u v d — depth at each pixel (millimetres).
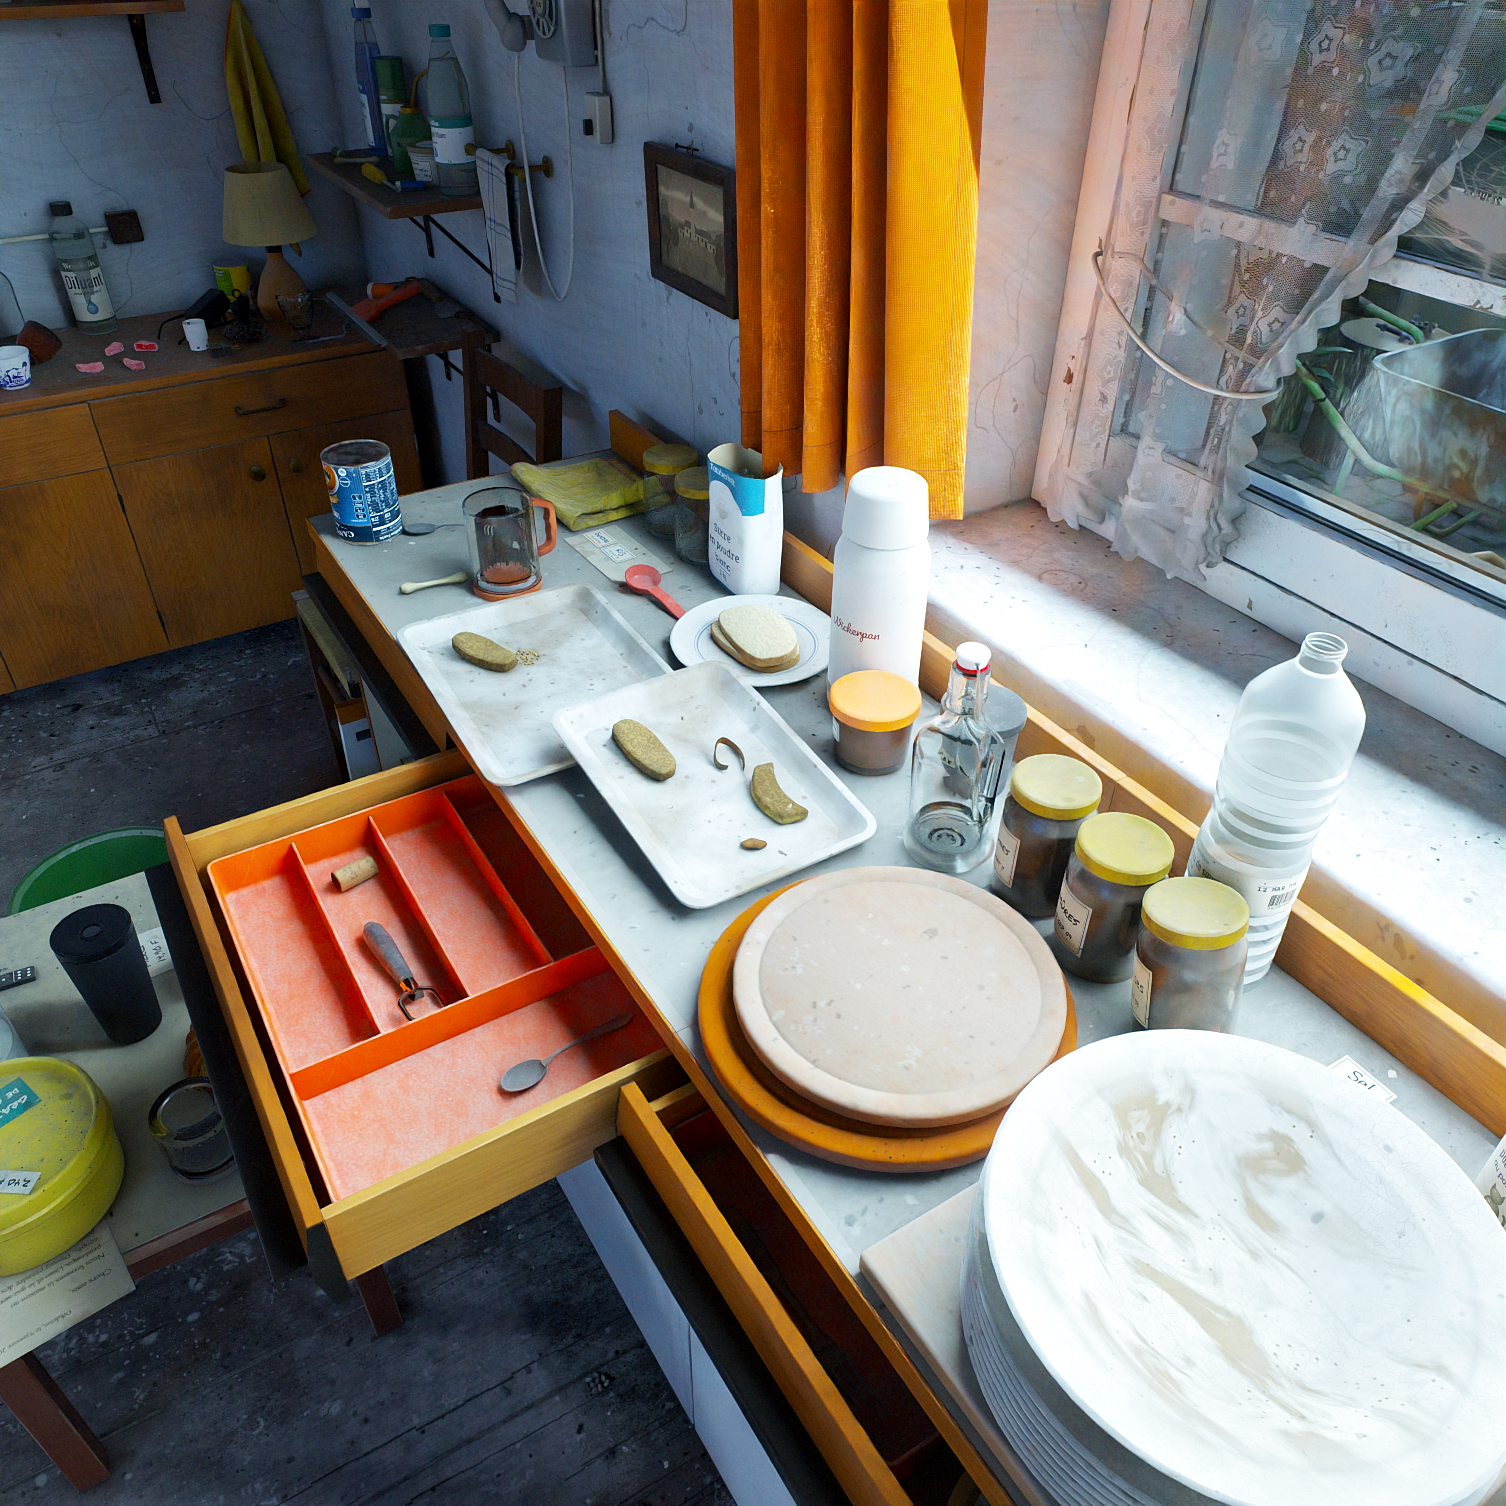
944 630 1361
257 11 2523
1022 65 1216
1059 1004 906
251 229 2513
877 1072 854
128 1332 1602
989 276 1339
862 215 1176
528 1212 1752
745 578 1460
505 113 1931
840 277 1245
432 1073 1056
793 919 975
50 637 2538
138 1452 1481
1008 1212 672
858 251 1195
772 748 1213
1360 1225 695
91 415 2374
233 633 2752
